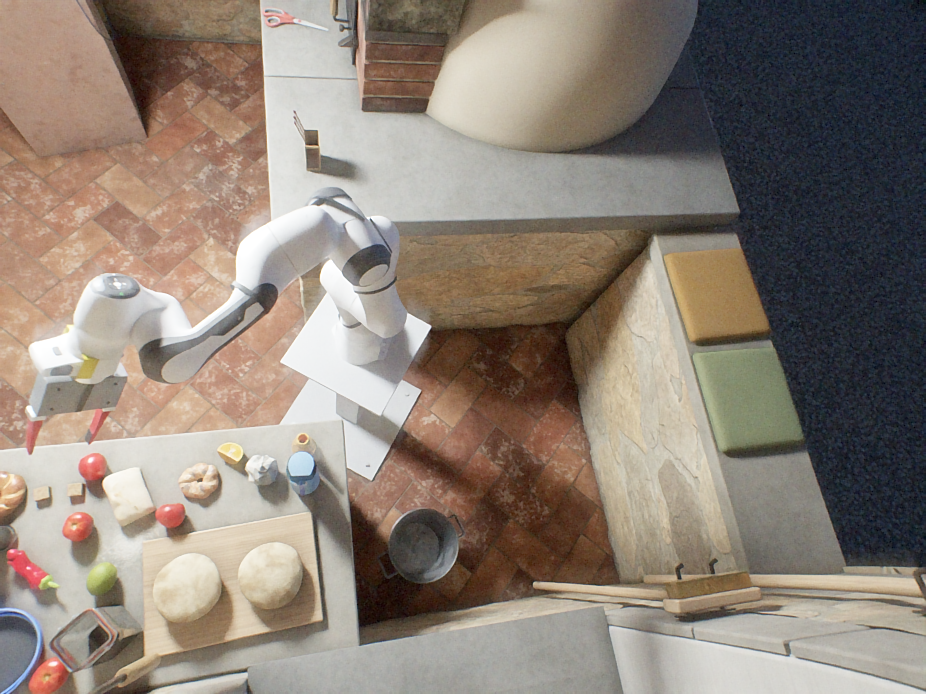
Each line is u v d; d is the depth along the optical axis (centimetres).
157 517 145.6
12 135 273.9
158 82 297.2
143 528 148.8
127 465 153.0
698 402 190.5
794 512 182.4
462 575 245.1
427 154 192.5
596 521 262.9
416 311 254.8
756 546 176.5
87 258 261.1
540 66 174.3
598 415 262.4
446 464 259.4
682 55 228.8
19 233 259.5
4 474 144.7
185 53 305.8
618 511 251.3
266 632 144.7
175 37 307.9
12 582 140.6
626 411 238.4
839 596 132.9
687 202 205.2
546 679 142.8
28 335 245.9
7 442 231.5
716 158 214.3
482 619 189.0
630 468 238.8
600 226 202.6
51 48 231.2
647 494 227.8
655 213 201.2
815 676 87.1
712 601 121.8
